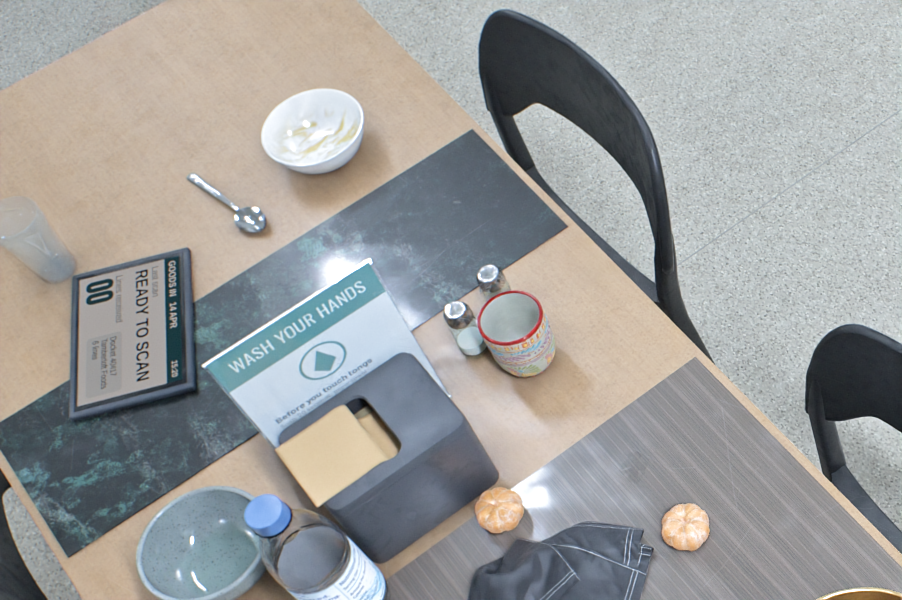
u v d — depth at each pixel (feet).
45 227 6.883
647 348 6.288
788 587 5.651
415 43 10.796
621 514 5.870
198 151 7.072
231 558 5.851
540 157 10.127
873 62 10.378
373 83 7.233
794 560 5.709
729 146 10.060
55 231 6.866
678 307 7.531
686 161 10.016
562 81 7.257
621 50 10.614
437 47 10.759
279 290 6.583
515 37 7.253
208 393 6.314
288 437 5.588
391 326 5.696
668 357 6.256
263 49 7.409
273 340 5.327
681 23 10.715
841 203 9.728
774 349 9.153
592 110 7.197
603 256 6.567
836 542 5.737
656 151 6.703
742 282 9.443
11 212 6.946
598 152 10.114
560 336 6.353
